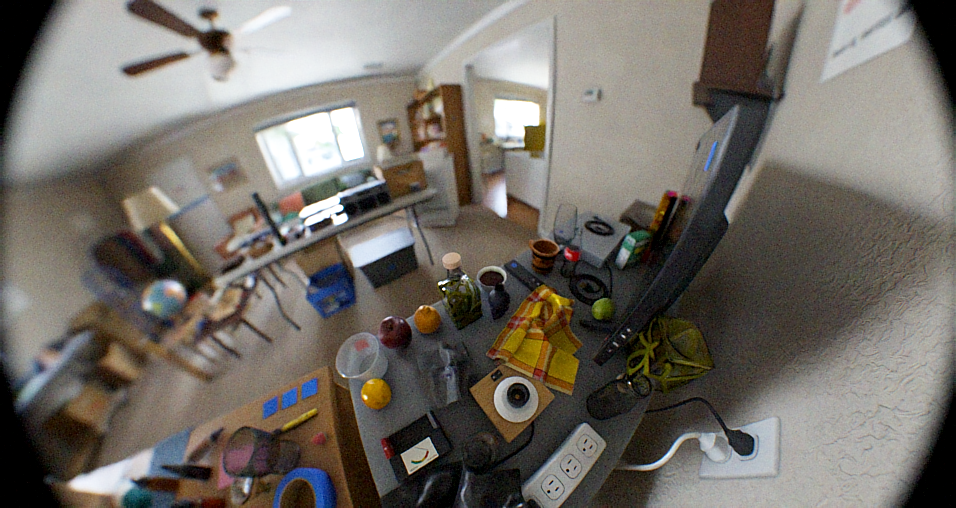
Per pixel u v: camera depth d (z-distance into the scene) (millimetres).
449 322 472
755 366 122
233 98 1162
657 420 264
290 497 123
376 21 1057
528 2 943
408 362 382
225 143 1501
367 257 1465
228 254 1639
